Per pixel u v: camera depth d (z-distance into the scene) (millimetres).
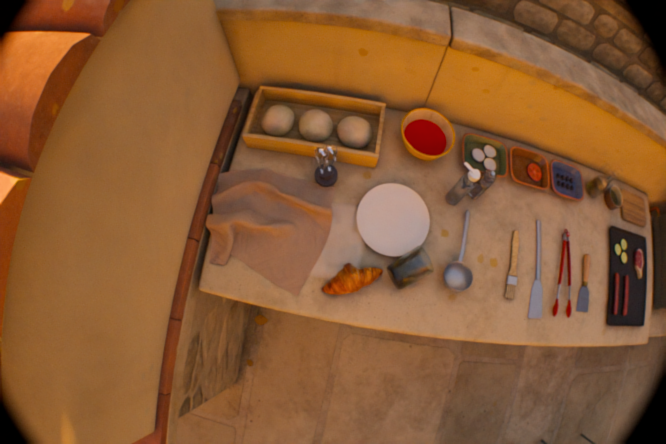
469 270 847
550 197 933
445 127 936
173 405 806
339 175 957
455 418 1526
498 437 1473
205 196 905
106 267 520
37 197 326
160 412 741
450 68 780
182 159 758
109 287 534
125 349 595
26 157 232
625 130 699
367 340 1666
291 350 1657
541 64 643
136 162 570
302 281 879
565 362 1567
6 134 214
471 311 848
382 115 930
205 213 917
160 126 627
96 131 432
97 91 406
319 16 690
